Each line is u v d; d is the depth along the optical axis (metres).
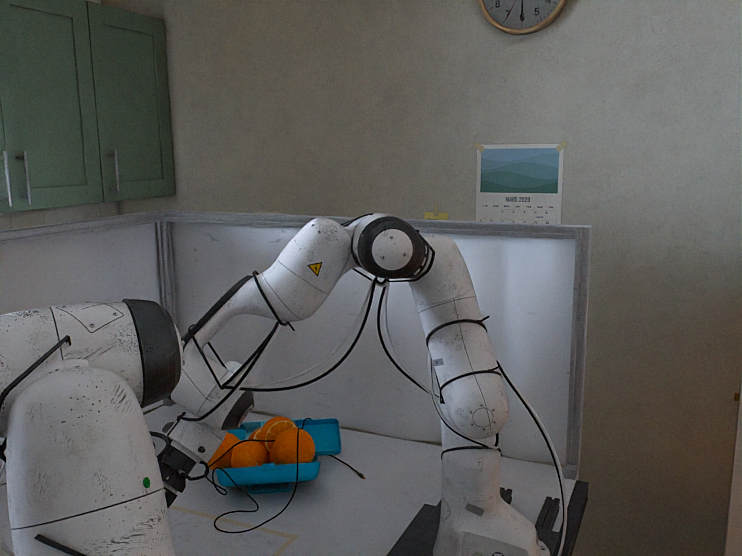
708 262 2.238
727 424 2.305
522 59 2.345
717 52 2.124
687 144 2.200
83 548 0.481
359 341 1.988
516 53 2.349
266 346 1.154
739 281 2.214
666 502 2.427
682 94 2.181
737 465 1.830
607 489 2.498
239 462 1.622
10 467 0.504
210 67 2.811
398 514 1.566
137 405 0.550
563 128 2.334
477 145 2.453
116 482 0.501
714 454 2.337
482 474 1.262
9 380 0.549
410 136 2.542
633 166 2.272
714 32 2.118
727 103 2.138
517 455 1.835
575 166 2.341
